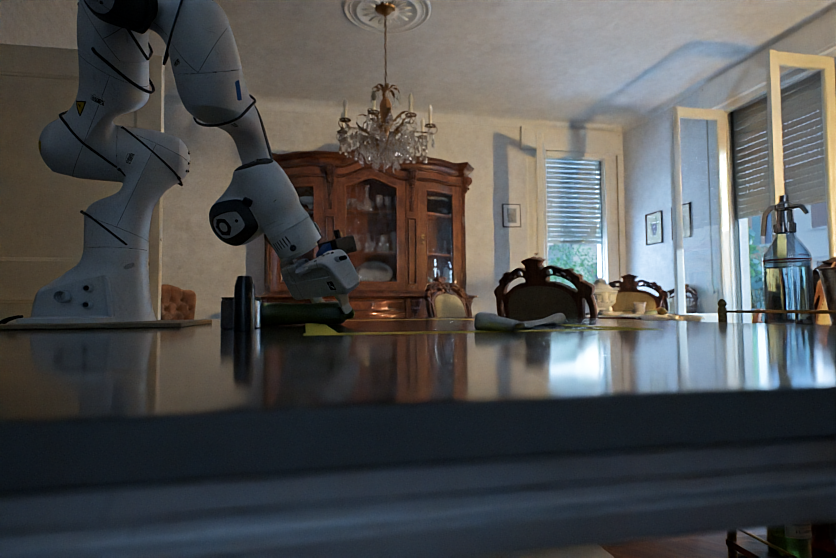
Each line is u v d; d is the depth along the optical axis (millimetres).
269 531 165
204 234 5481
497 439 165
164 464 145
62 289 959
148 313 1021
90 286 954
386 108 3848
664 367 248
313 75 5076
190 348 396
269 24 4172
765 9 4031
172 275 5399
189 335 606
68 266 2429
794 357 294
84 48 893
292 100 5655
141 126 2513
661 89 5471
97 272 970
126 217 998
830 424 191
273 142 5671
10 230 2401
